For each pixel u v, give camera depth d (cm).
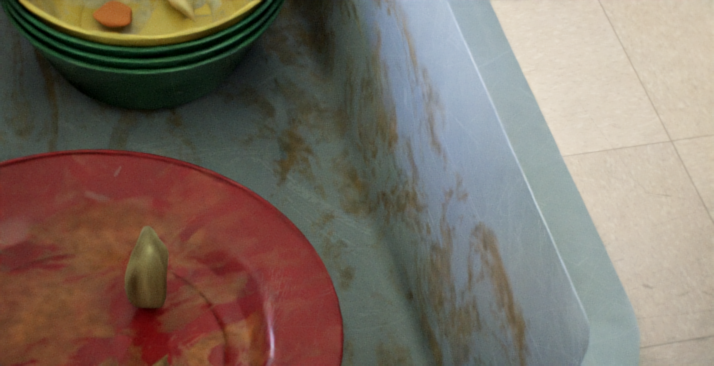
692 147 226.7
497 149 76.6
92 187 87.7
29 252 86.3
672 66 237.1
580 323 69.5
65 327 83.5
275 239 85.7
